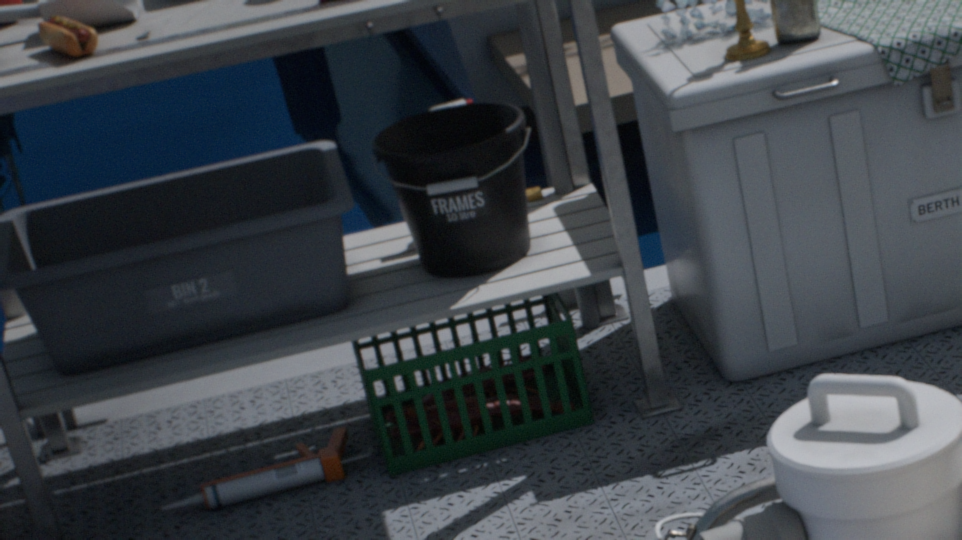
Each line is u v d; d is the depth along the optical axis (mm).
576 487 4128
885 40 4205
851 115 4251
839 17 4365
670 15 4588
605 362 4610
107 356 4156
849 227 4344
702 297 4445
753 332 4387
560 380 4302
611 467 4179
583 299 4745
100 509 4354
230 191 4424
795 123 4234
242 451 4490
